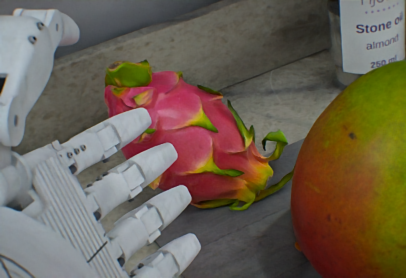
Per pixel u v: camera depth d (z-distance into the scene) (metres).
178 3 0.714
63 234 0.283
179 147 0.561
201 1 0.723
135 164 0.394
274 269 0.544
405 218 0.444
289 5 0.726
